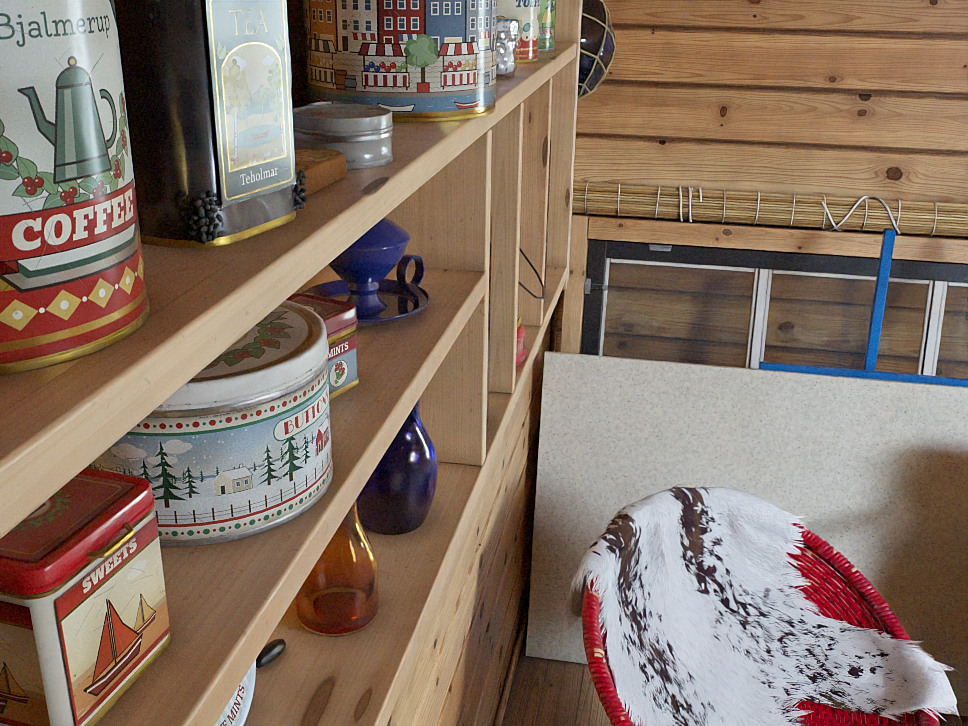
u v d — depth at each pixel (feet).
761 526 6.901
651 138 8.872
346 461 1.877
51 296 1.026
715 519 6.844
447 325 2.568
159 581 1.332
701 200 8.645
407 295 2.747
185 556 1.576
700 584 6.821
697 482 8.339
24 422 0.921
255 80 1.475
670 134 8.775
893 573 8.183
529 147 4.207
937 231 8.391
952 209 8.338
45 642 1.145
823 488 8.157
